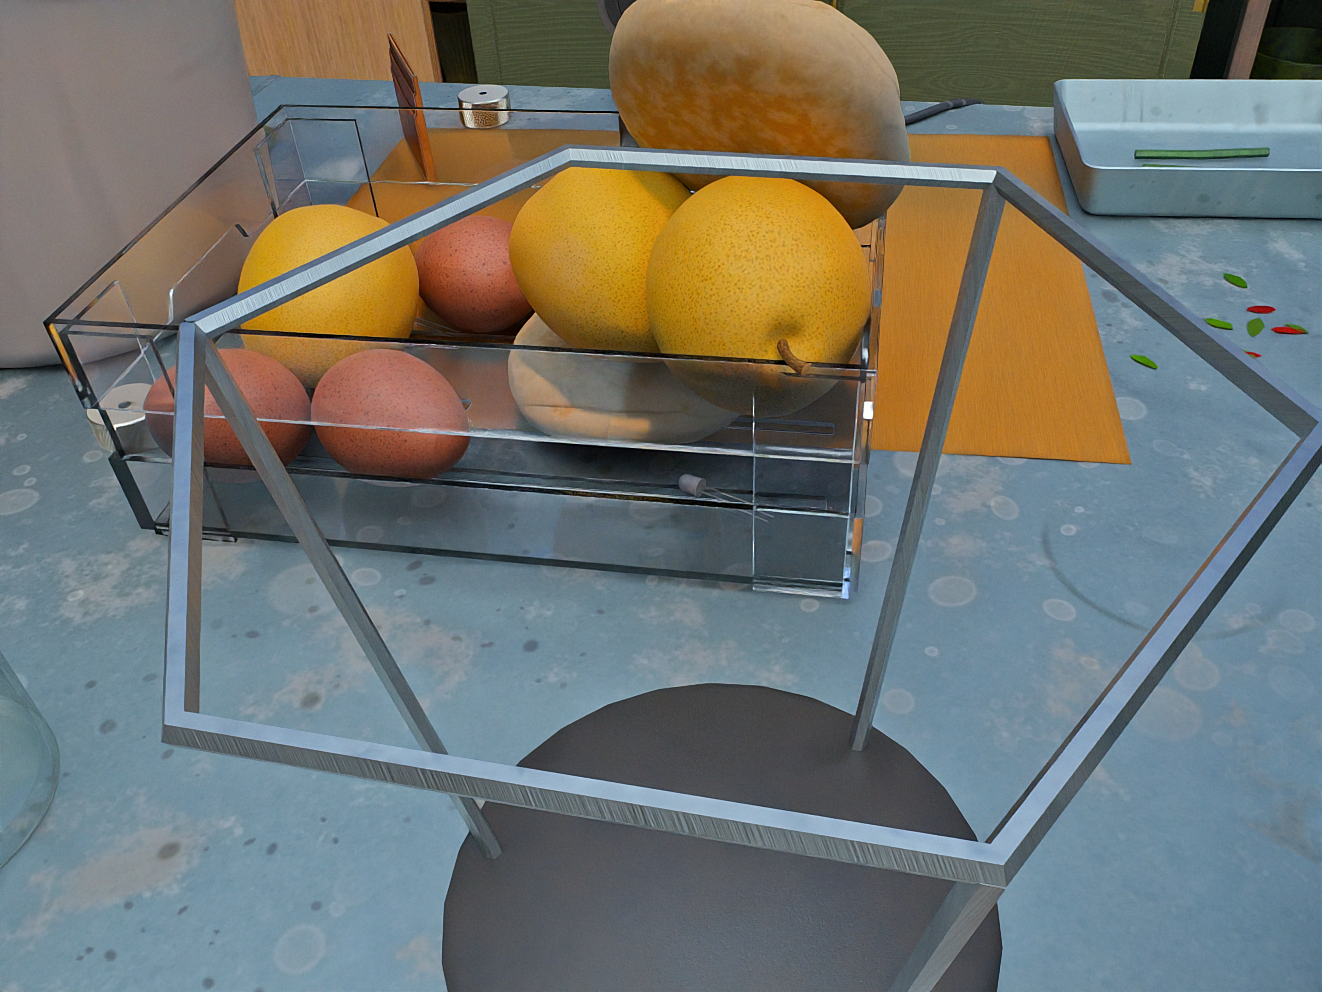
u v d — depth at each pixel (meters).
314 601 0.460
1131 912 0.342
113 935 0.351
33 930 0.354
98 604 0.464
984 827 0.367
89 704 0.424
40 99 0.508
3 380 0.597
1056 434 0.521
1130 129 0.765
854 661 0.423
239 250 0.633
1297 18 2.374
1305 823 0.362
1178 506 0.480
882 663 0.359
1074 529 0.472
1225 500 0.482
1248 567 0.451
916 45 2.019
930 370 0.565
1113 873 0.352
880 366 0.569
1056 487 0.493
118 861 0.371
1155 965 0.329
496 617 0.449
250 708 0.419
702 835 0.142
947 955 0.157
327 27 2.066
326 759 0.152
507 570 0.469
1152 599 0.440
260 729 0.155
